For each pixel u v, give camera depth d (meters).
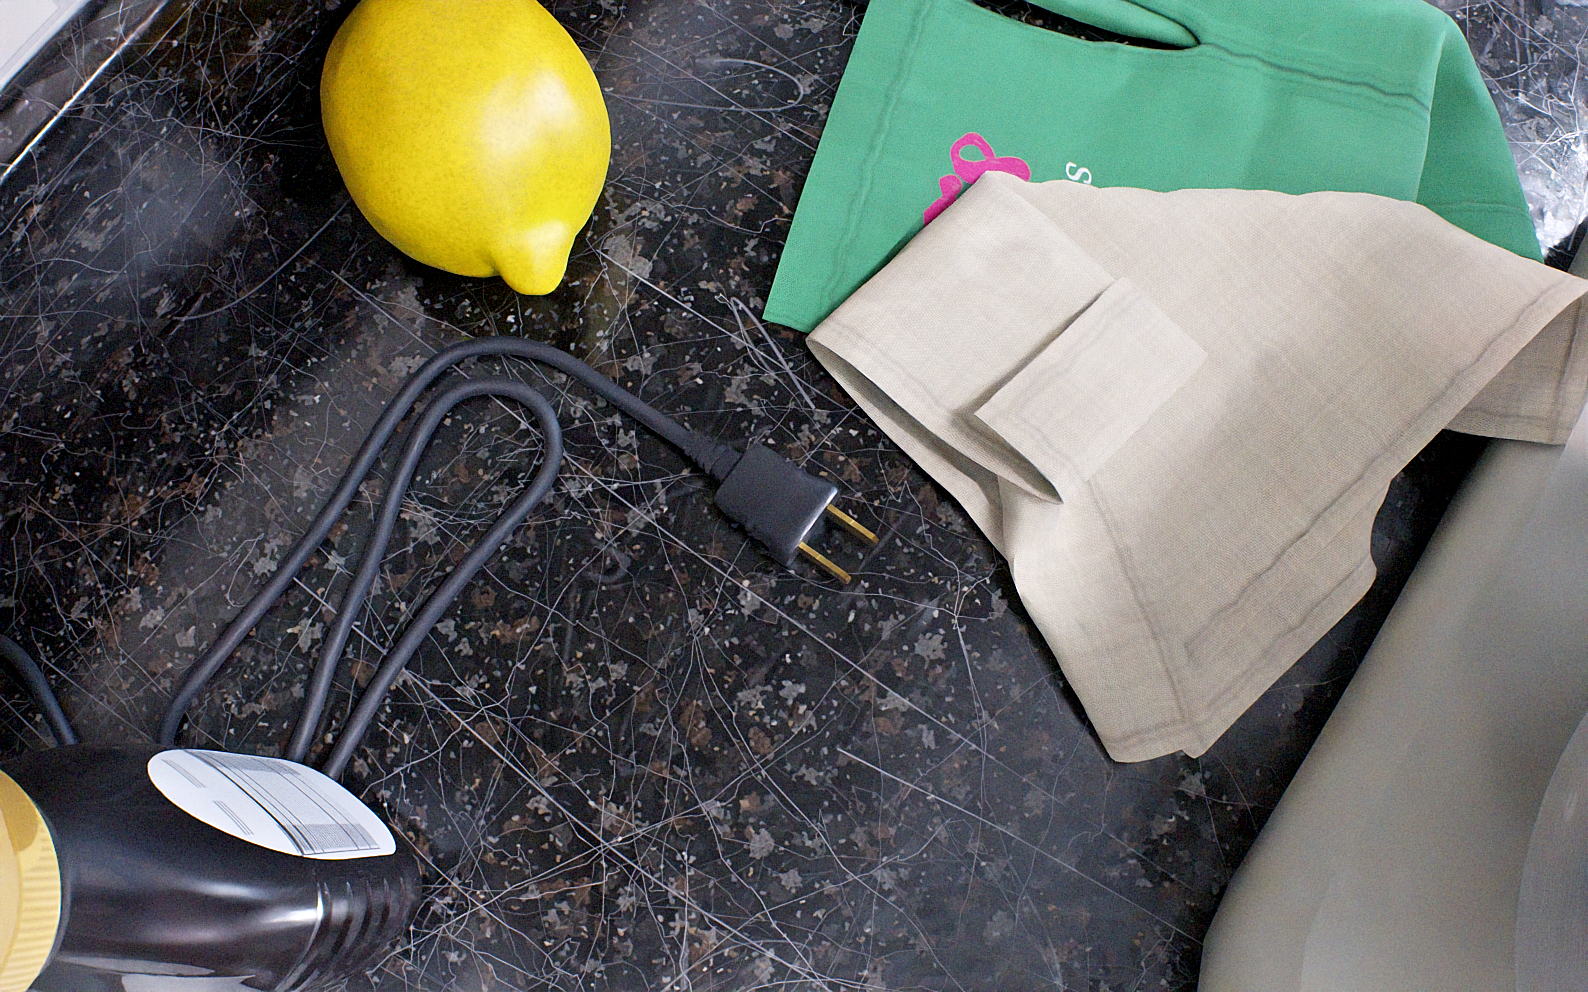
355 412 0.370
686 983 0.333
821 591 0.361
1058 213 0.383
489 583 0.359
